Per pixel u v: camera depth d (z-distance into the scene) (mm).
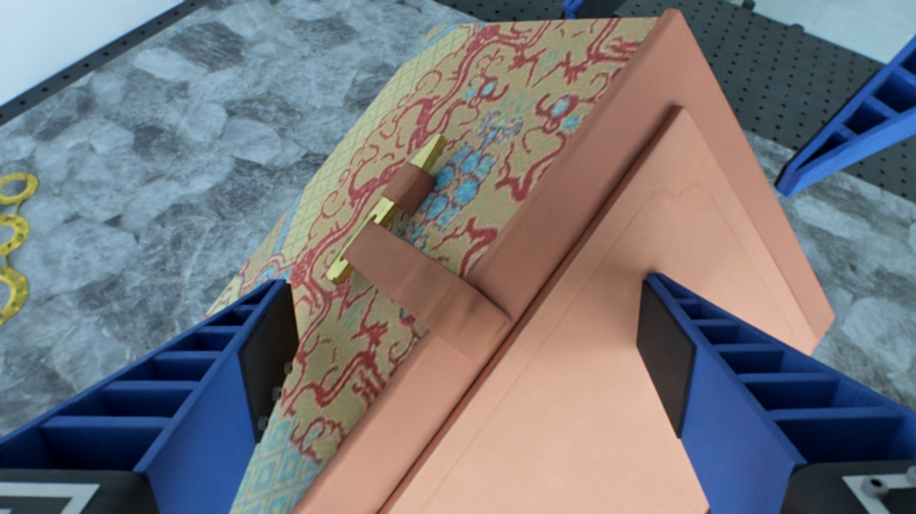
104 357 415
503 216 119
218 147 555
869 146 145
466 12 755
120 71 605
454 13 748
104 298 444
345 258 136
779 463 75
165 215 498
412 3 751
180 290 456
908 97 141
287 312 130
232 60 637
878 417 80
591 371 130
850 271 555
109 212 493
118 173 521
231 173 537
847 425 81
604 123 115
